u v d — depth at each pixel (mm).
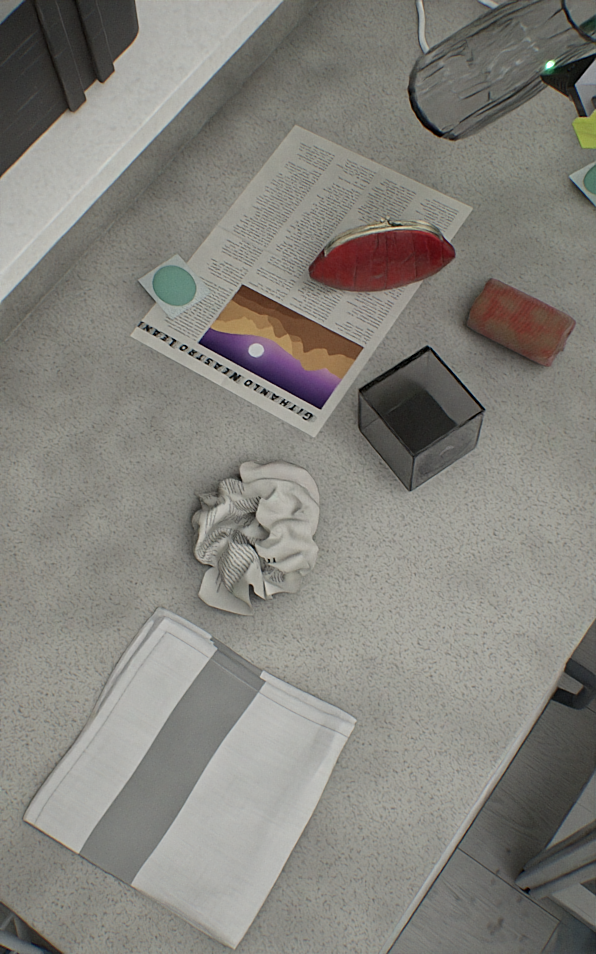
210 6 664
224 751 930
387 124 1186
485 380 1059
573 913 1585
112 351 1094
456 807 906
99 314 1112
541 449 1027
